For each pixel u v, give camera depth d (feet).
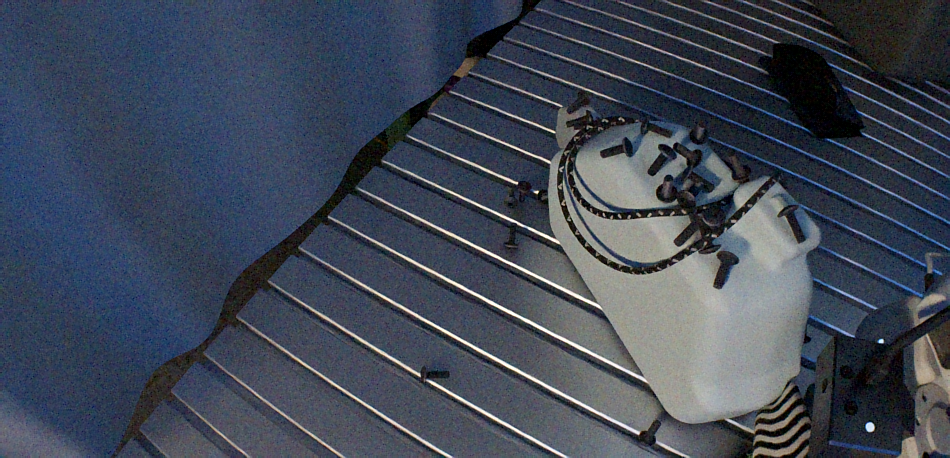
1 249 0.873
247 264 1.634
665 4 2.554
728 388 1.155
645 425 1.348
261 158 1.463
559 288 1.604
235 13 1.171
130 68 1.026
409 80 1.981
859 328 1.197
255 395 1.410
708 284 1.041
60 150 0.894
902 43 1.988
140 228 1.153
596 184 1.313
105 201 1.034
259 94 1.350
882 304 1.540
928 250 1.663
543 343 1.493
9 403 0.922
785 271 1.036
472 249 1.709
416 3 1.782
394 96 1.961
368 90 1.825
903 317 1.056
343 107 1.749
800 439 1.073
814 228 1.006
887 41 2.077
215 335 4.145
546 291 1.597
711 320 1.048
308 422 1.352
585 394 1.403
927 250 1.663
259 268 4.536
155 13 1.010
